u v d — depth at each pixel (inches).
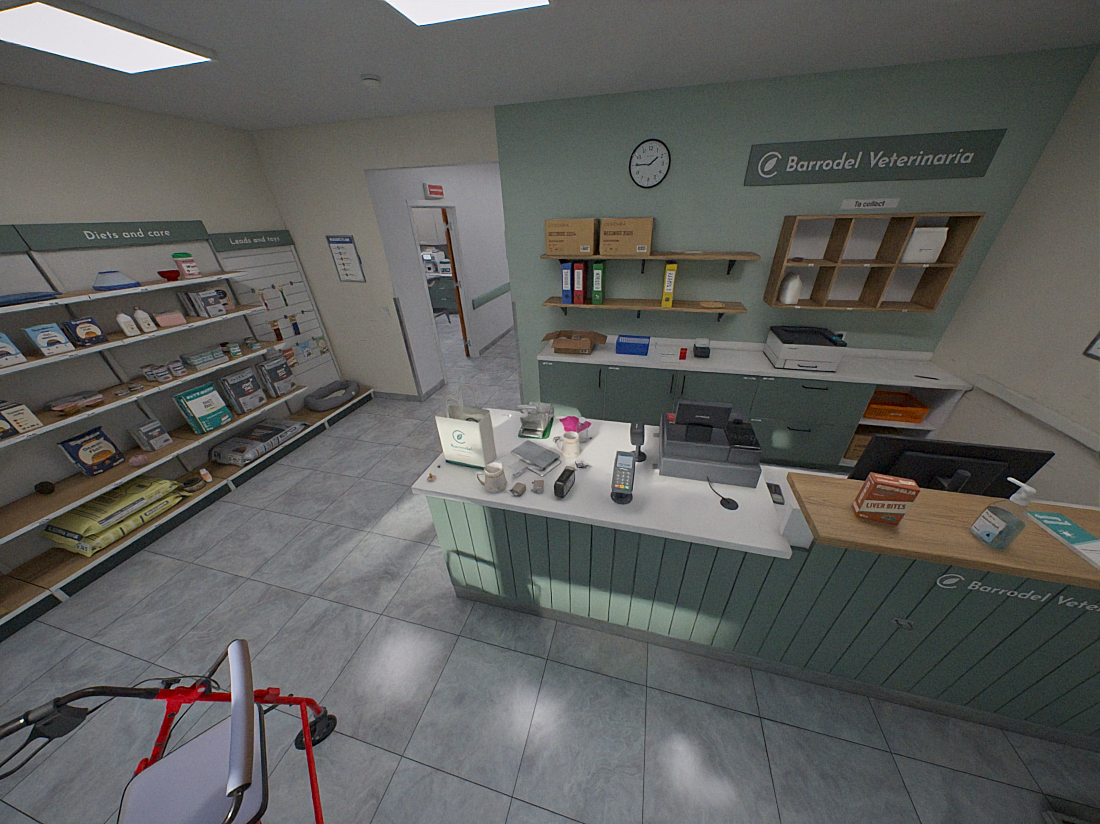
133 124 97.72
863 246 98.63
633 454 56.15
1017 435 81.19
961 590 47.13
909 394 110.38
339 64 73.06
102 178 93.33
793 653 62.07
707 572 57.26
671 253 106.56
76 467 93.21
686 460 60.09
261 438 124.99
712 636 65.32
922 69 80.47
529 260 123.29
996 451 49.40
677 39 66.19
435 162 115.05
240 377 116.94
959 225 88.08
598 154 103.28
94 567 87.59
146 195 101.62
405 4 50.36
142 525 96.43
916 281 99.61
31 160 82.60
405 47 66.49
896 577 48.66
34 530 87.66
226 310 118.05
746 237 104.51
